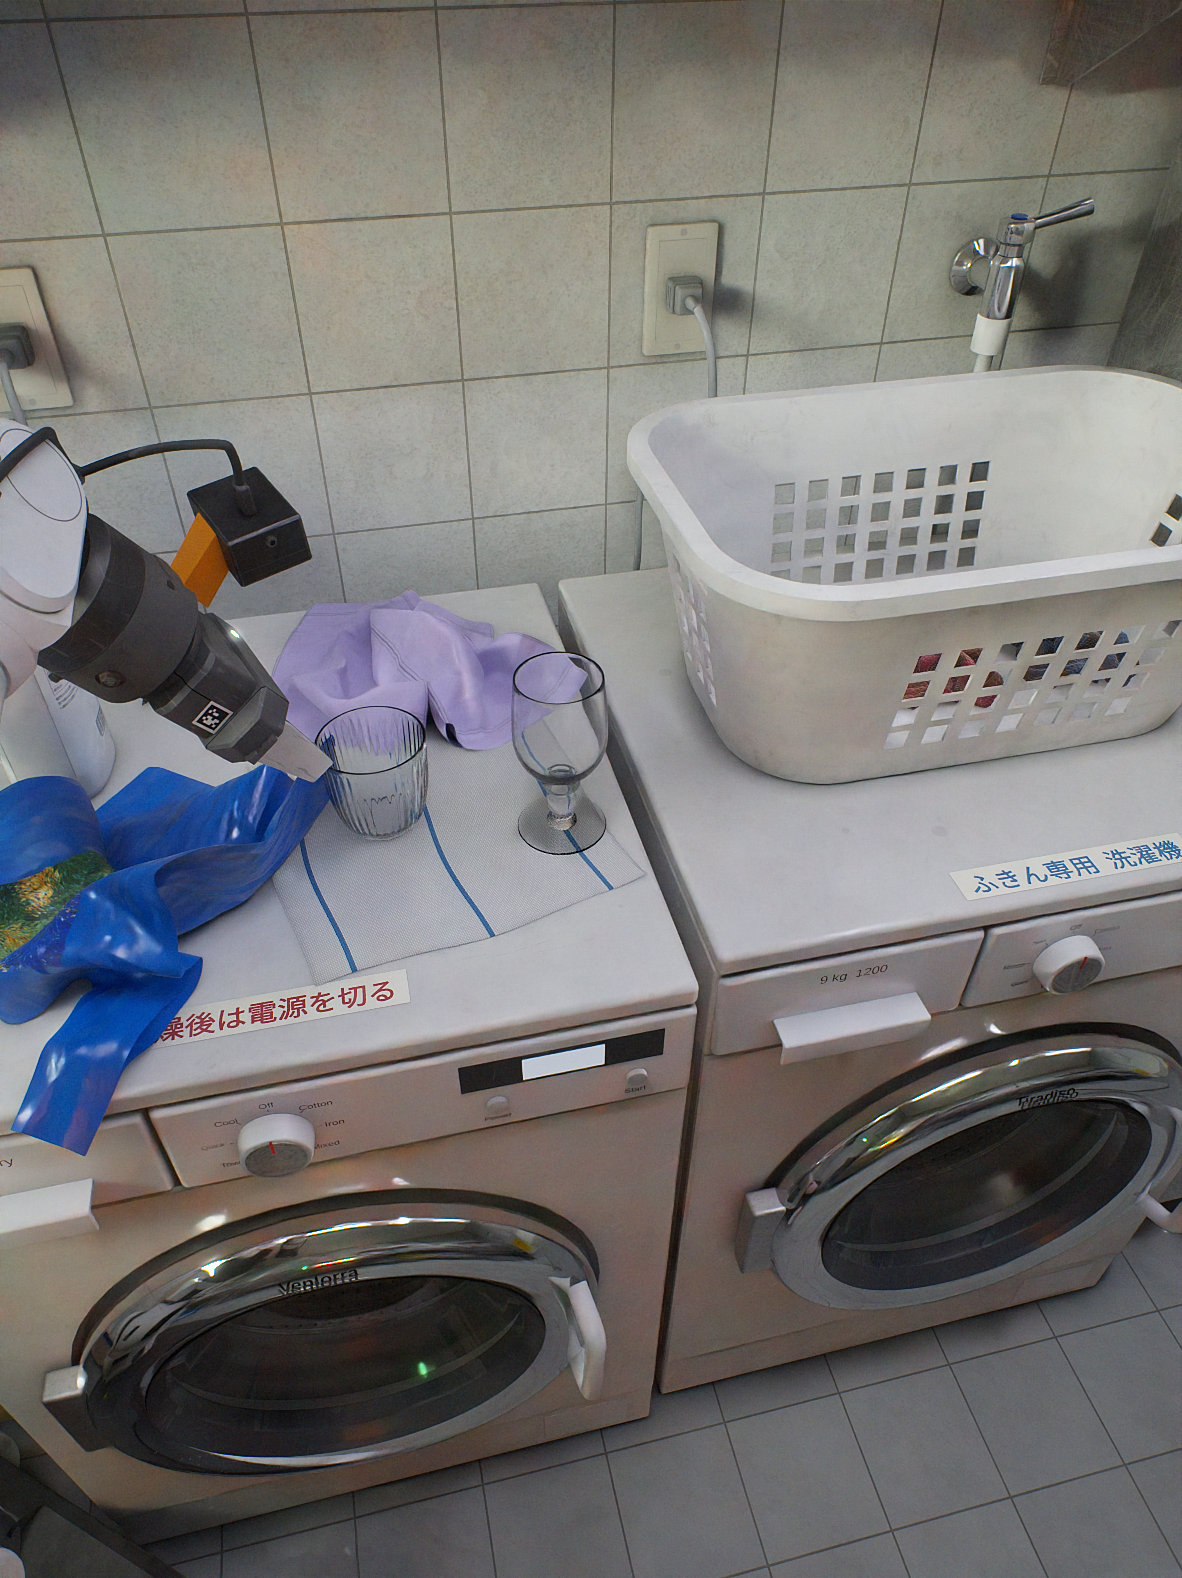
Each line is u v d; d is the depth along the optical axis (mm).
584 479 1165
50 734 837
